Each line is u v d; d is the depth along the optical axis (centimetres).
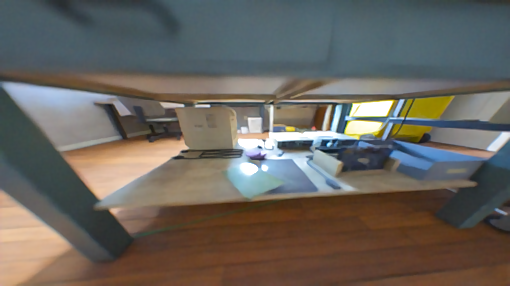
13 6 12.3
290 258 33.7
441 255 34.0
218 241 38.2
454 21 15.8
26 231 41.9
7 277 30.2
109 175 79.3
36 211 23.8
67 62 14.7
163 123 179.4
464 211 40.2
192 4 13.2
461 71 18.6
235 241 38.2
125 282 29.1
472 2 15.1
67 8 11.6
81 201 27.3
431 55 17.3
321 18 14.6
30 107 112.3
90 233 28.6
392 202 53.9
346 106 91.5
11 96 19.8
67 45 13.8
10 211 50.6
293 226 43.0
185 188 36.2
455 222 42.2
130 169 87.5
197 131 66.8
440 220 44.9
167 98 50.1
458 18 15.7
